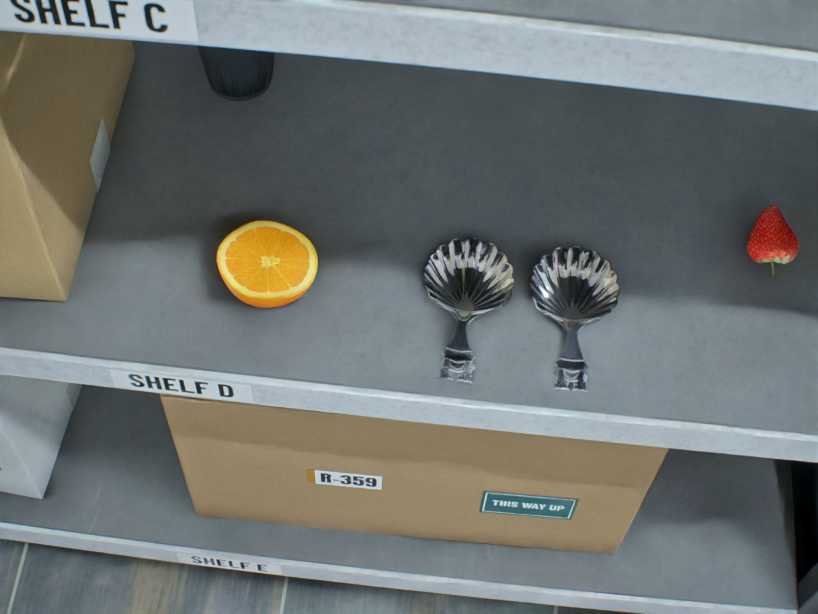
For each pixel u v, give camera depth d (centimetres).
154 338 89.3
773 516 123.8
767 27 55.8
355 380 87.9
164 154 99.3
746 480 126.1
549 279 92.6
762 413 87.4
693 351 90.2
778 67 55.7
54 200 85.3
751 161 101.0
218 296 91.6
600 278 92.4
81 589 129.3
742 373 89.3
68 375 90.1
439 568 119.7
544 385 88.2
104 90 96.0
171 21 57.4
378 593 130.4
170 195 96.9
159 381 89.1
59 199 86.5
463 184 98.4
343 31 57.0
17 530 120.7
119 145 99.7
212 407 100.8
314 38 57.6
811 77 55.9
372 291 92.3
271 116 101.9
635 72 57.1
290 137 100.7
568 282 92.8
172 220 95.5
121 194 96.8
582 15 55.7
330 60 105.8
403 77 104.9
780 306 92.8
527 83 105.0
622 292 93.0
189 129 100.9
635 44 55.6
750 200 98.6
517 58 57.3
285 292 87.8
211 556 120.1
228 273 87.9
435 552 120.7
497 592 120.0
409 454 105.0
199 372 88.1
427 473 108.0
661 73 57.0
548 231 96.1
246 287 87.4
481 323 91.0
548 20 55.7
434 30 56.3
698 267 94.6
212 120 101.5
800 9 56.6
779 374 89.3
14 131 75.5
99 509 121.9
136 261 93.2
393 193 97.7
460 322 90.2
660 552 121.3
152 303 91.1
